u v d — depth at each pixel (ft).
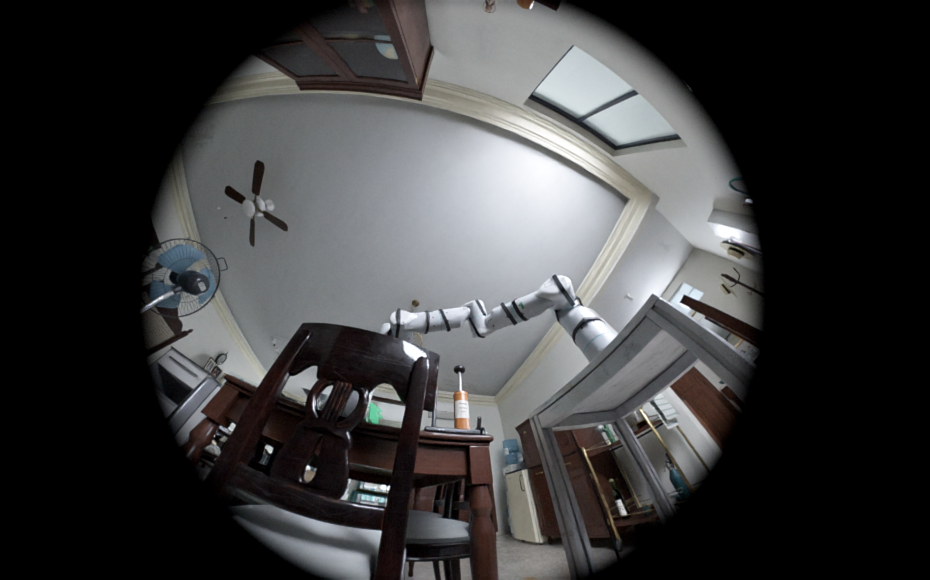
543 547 2.937
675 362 1.069
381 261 6.368
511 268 6.561
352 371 1.160
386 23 0.972
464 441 1.412
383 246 6.058
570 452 4.053
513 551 3.062
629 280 6.813
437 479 2.176
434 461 1.246
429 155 4.554
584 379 1.018
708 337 0.416
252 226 4.613
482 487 1.101
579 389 1.030
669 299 6.859
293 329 8.410
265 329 8.519
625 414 1.369
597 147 3.587
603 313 7.882
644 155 2.776
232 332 8.111
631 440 1.192
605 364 0.903
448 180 4.951
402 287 6.987
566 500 0.755
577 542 0.527
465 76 2.703
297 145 4.036
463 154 4.548
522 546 3.342
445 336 8.497
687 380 5.083
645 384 1.246
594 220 5.466
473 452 1.330
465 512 5.105
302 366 1.096
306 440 0.737
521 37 1.429
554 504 0.794
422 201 5.279
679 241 5.597
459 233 5.853
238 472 0.476
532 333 8.480
